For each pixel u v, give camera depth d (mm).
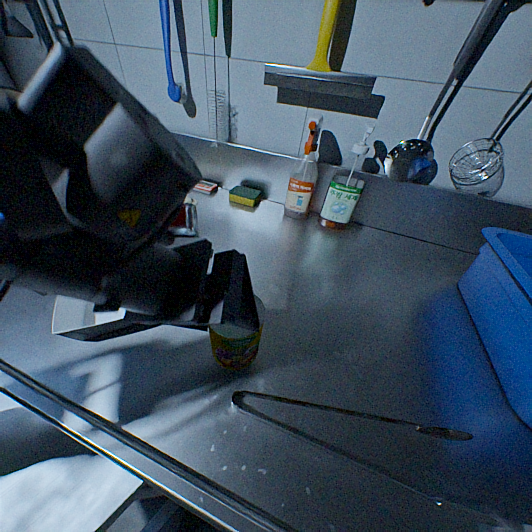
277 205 709
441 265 551
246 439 257
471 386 329
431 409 300
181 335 346
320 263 511
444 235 601
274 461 245
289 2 443
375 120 512
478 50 397
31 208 91
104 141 89
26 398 253
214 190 736
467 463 260
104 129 88
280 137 610
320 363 333
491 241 403
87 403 268
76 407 261
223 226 588
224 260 195
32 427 307
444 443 273
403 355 356
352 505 225
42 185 89
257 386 301
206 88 599
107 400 272
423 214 587
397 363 345
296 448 255
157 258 163
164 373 302
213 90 551
